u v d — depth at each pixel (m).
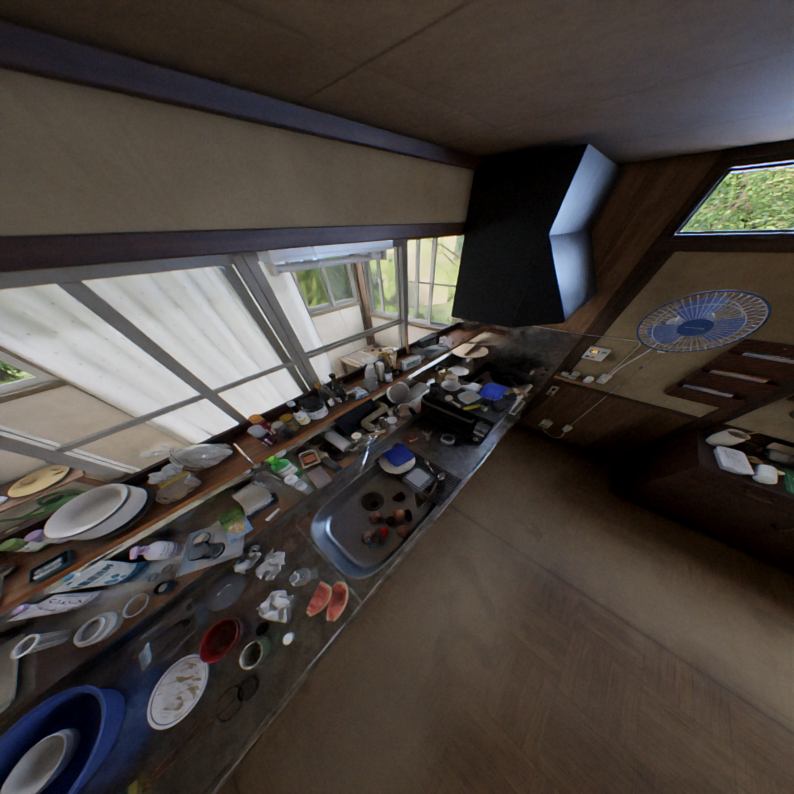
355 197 0.596
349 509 1.341
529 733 1.032
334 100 0.413
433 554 1.612
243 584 0.939
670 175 0.957
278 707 0.693
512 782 0.943
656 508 1.707
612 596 1.396
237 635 0.776
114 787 0.602
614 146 0.752
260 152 0.431
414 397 1.776
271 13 0.245
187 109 0.351
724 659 1.182
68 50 0.266
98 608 0.827
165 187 0.378
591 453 2.229
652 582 1.442
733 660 1.178
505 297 1.072
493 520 1.782
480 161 0.828
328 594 0.879
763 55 0.348
